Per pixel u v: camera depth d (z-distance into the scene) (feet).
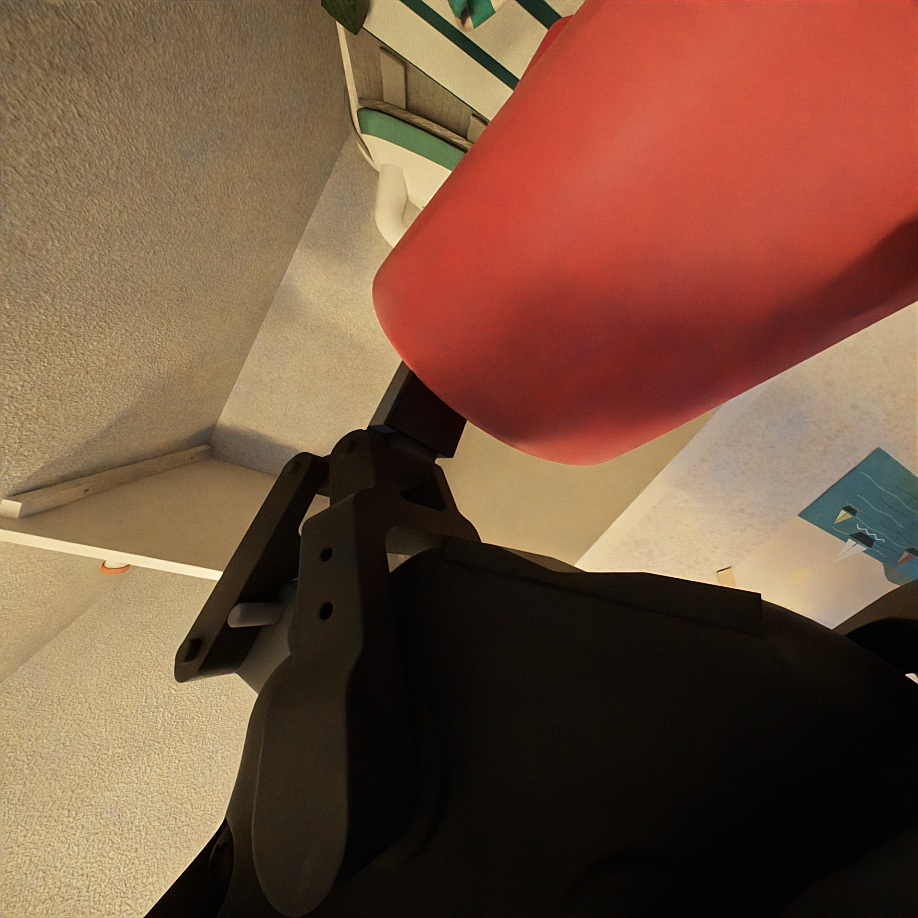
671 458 0.668
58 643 1.964
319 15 1.228
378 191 1.130
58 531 1.234
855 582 1.054
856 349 0.663
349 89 1.041
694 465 0.719
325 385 2.307
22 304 0.908
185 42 0.906
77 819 1.550
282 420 2.357
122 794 1.657
